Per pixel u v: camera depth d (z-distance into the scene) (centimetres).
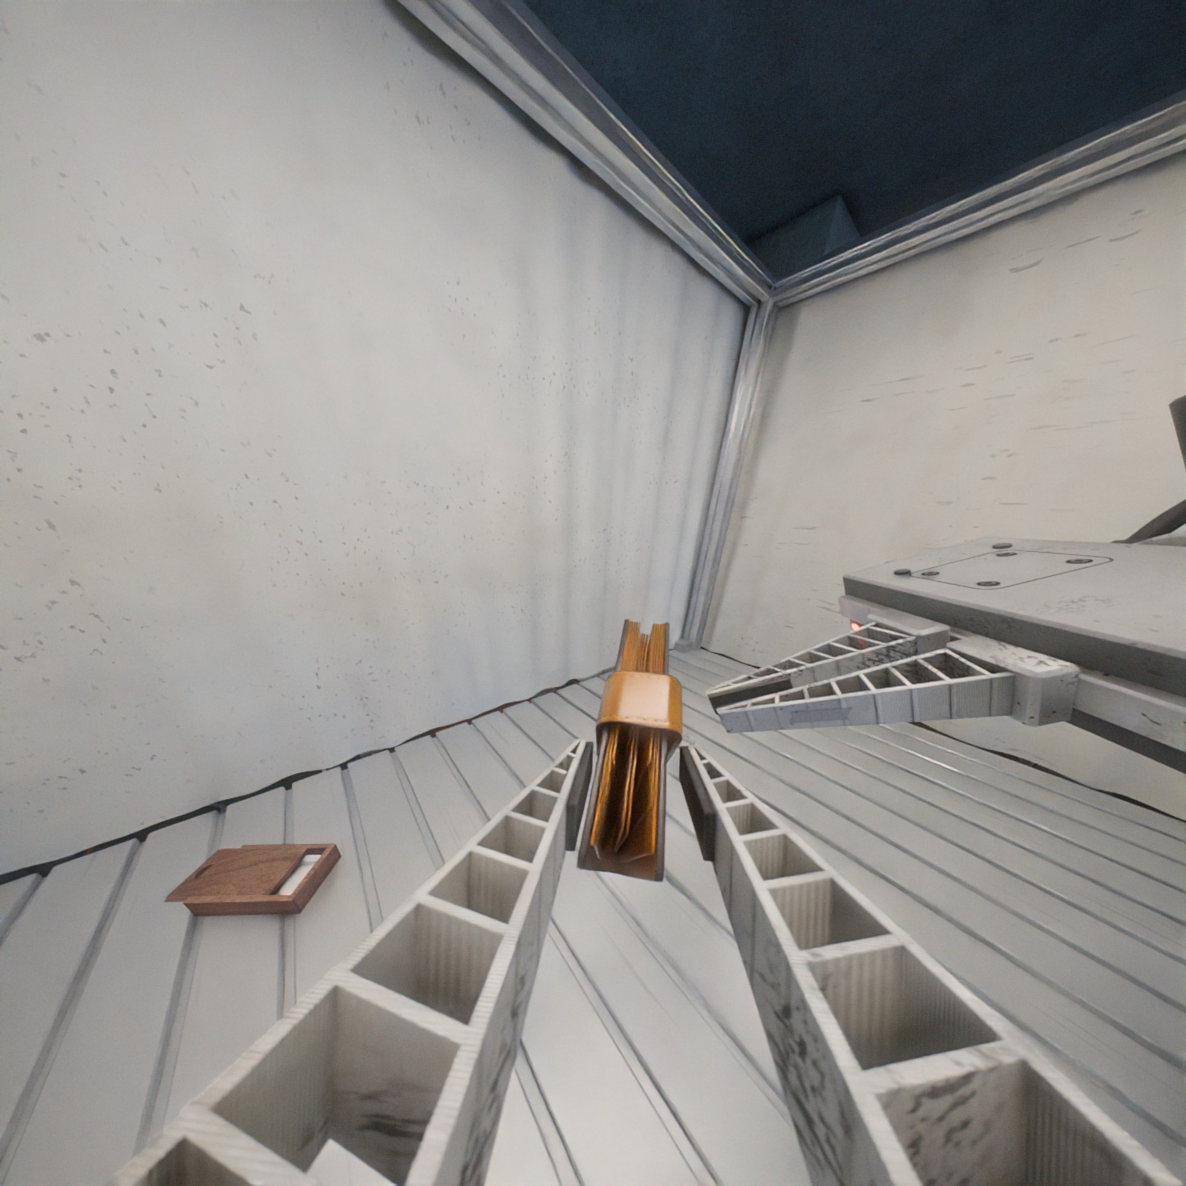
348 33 26.8
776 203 111.1
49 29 20.5
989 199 42.2
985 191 42.4
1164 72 75.8
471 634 54.6
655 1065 23.0
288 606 38.3
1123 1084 23.1
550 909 5.4
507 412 44.9
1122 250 39.6
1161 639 7.9
